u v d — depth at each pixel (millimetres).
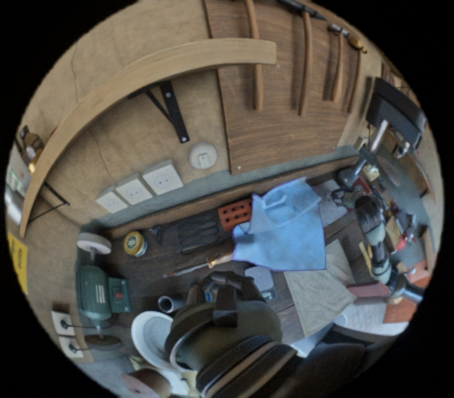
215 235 447
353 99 178
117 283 338
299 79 177
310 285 309
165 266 407
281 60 140
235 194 474
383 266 158
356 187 290
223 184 449
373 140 256
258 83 161
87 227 386
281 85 192
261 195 518
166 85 161
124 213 409
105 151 214
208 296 316
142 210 430
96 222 387
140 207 414
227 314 57
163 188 337
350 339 217
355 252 320
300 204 449
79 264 283
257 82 160
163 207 455
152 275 390
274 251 390
